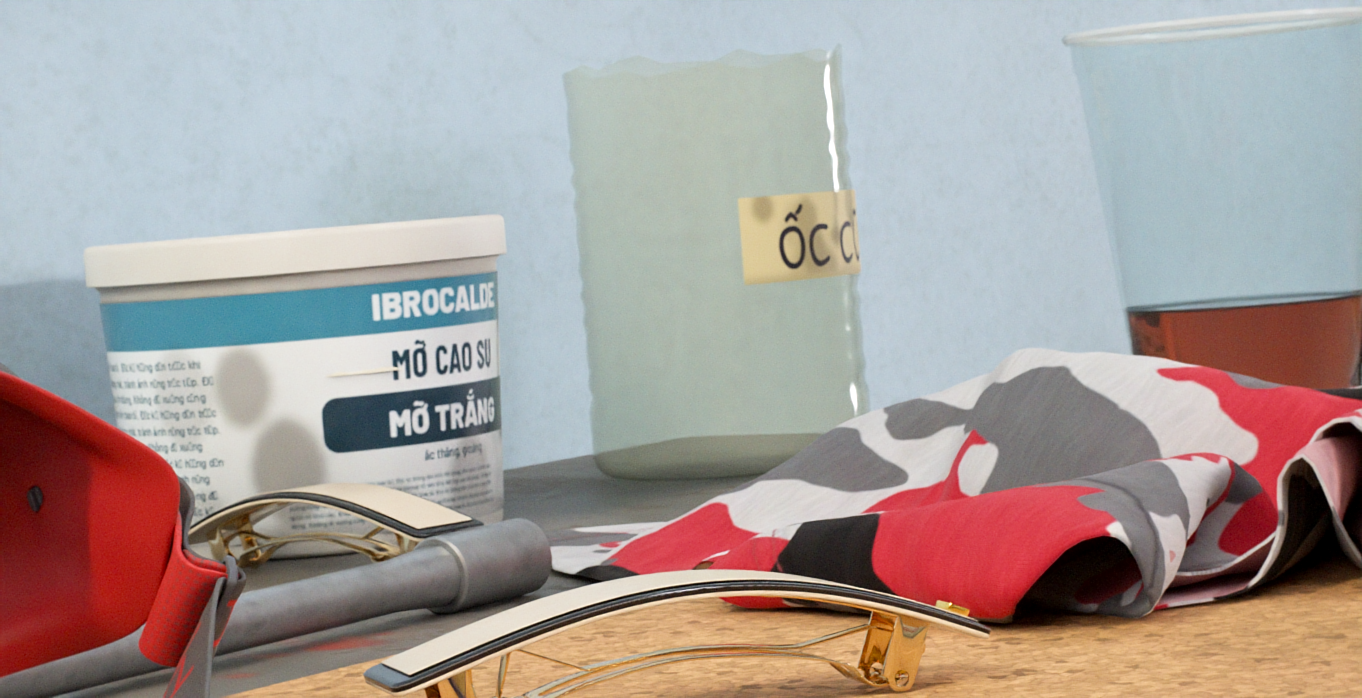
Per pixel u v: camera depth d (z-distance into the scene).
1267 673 0.504
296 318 0.831
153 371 0.845
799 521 0.725
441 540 0.694
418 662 0.488
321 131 1.032
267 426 0.833
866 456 0.736
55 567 0.473
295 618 0.652
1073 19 1.435
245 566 0.811
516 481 1.030
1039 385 0.682
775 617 0.617
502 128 1.106
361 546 0.777
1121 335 1.460
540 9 1.126
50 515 0.474
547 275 1.123
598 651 0.590
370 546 0.841
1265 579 0.594
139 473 0.462
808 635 0.588
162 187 0.974
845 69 1.282
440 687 0.487
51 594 0.471
